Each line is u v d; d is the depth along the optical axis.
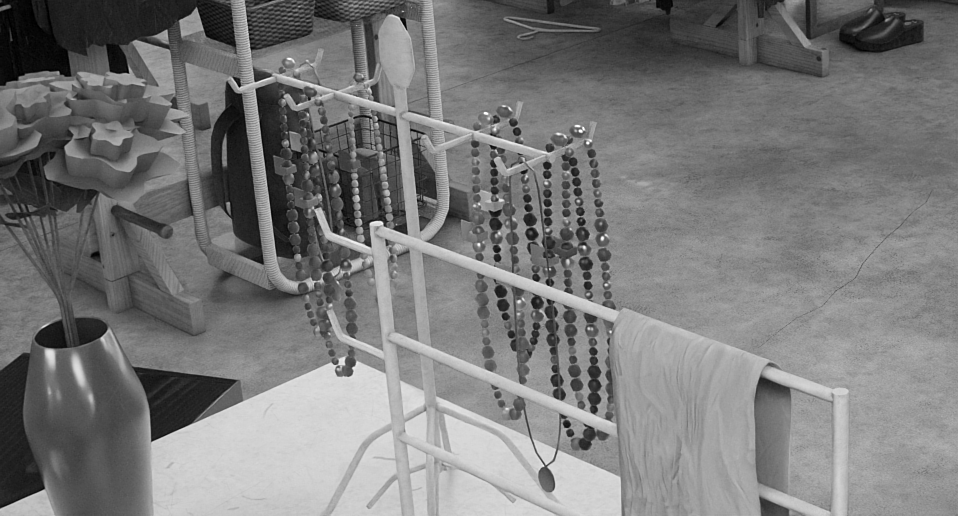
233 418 2.258
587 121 5.884
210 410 2.638
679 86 6.133
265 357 4.522
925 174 5.288
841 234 4.943
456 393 4.283
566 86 6.211
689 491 1.202
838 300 4.578
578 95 6.119
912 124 5.666
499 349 4.472
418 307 1.879
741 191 5.267
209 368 4.489
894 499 3.718
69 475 1.861
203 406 2.642
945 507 3.672
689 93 6.062
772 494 1.175
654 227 5.076
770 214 5.101
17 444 2.573
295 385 2.326
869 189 5.215
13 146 1.694
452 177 5.525
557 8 7.058
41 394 1.842
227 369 4.477
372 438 1.942
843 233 4.948
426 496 2.059
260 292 4.873
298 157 4.736
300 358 4.504
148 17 4.448
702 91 6.072
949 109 5.767
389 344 1.432
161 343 4.634
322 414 2.252
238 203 4.901
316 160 1.966
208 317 4.755
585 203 5.267
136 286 4.796
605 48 6.561
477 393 4.276
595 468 2.088
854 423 4.015
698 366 1.175
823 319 4.489
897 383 4.164
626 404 1.234
